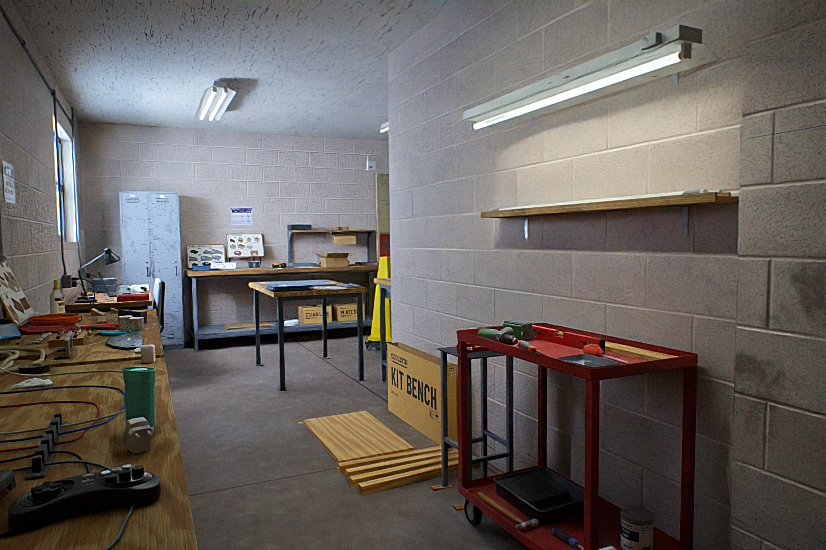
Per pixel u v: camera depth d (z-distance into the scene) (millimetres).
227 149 7110
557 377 2606
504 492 2385
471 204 3227
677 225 1987
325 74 4722
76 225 5795
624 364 1754
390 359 4078
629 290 2197
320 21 3569
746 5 1627
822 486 1492
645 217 2112
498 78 2938
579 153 2417
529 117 2580
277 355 6167
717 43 1822
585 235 2404
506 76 2874
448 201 3468
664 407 2069
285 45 4002
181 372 5423
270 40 3898
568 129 2473
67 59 4241
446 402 2824
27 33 3596
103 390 1328
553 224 2589
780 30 1544
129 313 2432
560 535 2066
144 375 997
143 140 6709
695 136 1908
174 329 6544
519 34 2761
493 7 2955
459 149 3325
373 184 7952
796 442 1549
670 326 2031
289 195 7467
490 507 2334
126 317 2232
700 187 1899
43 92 4114
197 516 2586
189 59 4283
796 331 1538
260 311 7393
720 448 1869
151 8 3333
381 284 4869
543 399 2617
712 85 1844
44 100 4144
